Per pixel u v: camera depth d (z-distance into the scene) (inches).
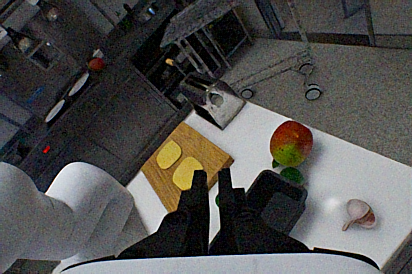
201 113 38.57
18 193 8.31
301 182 22.13
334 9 87.33
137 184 38.95
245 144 30.39
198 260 2.76
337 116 63.17
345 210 19.97
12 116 91.81
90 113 82.96
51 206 12.63
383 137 53.75
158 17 81.85
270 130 29.30
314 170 23.39
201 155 32.16
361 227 18.69
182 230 3.71
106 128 89.09
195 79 35.72
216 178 29.35
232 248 4.06
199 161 31.74
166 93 116.97
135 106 91.51
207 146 32.45
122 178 100.34
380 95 59.51
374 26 63.70
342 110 63.28
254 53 101.31
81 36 92.36
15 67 85.99
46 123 87.12
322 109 67.00
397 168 19.47
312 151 24.61
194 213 4.26
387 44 65.13
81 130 83.64
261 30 100.28
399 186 18.74
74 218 14.41
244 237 3.46
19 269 59.48
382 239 17.57
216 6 55.62
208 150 31.91
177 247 3.37
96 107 83.22
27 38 73.28
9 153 86.09
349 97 64.18
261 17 93.68
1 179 8.18
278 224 22.50
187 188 29.95
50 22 74.77
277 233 3.79
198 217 4.28
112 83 82.90
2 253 7.75
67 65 93.62
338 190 21.13
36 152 78.61
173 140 37.78
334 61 73.97
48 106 95.60
